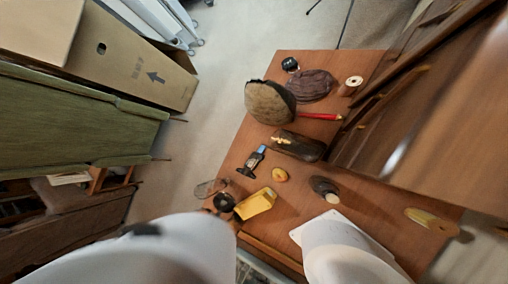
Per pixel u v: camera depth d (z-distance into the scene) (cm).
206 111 131.5
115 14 211.1
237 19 126.8
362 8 90.8
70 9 54.4
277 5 113.3
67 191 117.4
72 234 117.1
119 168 175.4
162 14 100.2
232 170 32.4
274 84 14.4
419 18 16.5
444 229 16.9
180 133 141.5
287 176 27.0
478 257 17.1
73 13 55.1
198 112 135.0
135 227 5.6
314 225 23.5
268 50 113.0
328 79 25.3
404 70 13.2
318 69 26.2
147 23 103.3
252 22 120.7
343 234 19.7
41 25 52.6
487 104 6.4
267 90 14.6
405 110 9.4
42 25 52.7
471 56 6.8
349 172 24.1
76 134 75.7
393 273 15.6
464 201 6.4
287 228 27.0
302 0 105.9
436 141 6.9
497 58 6.4
